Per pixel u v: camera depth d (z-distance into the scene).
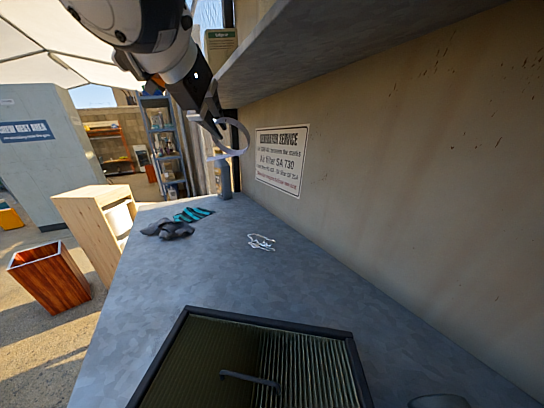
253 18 0.616
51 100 2.346
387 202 0.347
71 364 1.193
